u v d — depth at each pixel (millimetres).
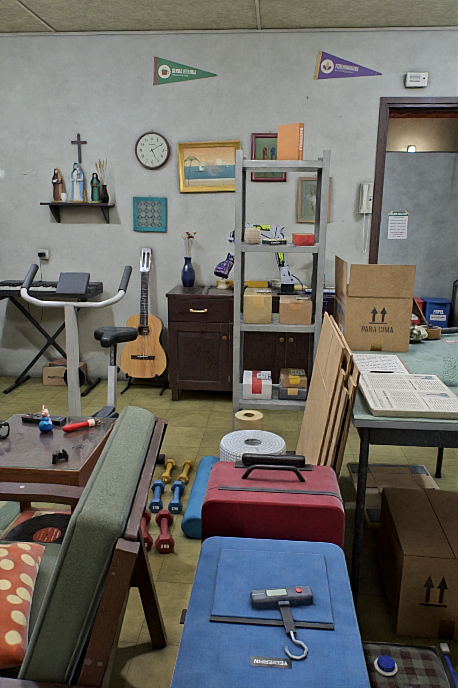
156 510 2511
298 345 3786
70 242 4215
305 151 3917
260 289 2688
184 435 3382
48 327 4398
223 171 3981
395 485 2588
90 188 4103
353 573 1767
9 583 1270
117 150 4020
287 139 2448
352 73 3766
